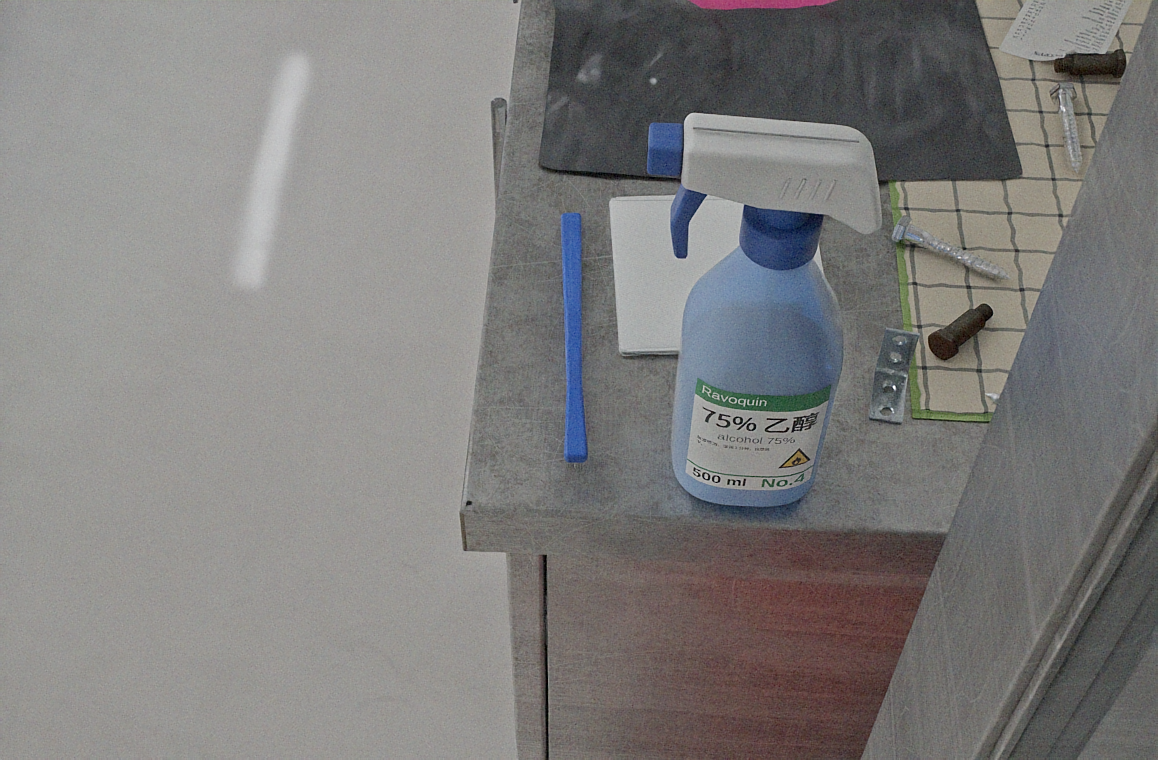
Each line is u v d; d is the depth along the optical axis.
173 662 1.695
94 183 2.146
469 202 2.127
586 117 0.916
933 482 0.769
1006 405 0.461
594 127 0.911
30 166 2.166
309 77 2.283
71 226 2.096
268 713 1.659
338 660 1.698
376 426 1.893
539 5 0.994
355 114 2.235
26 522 1.805
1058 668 0.420
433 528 1.803
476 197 2.133
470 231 2.094
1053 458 0.409
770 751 0.984
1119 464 0.356
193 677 1.684
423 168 2.168
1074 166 0.895
